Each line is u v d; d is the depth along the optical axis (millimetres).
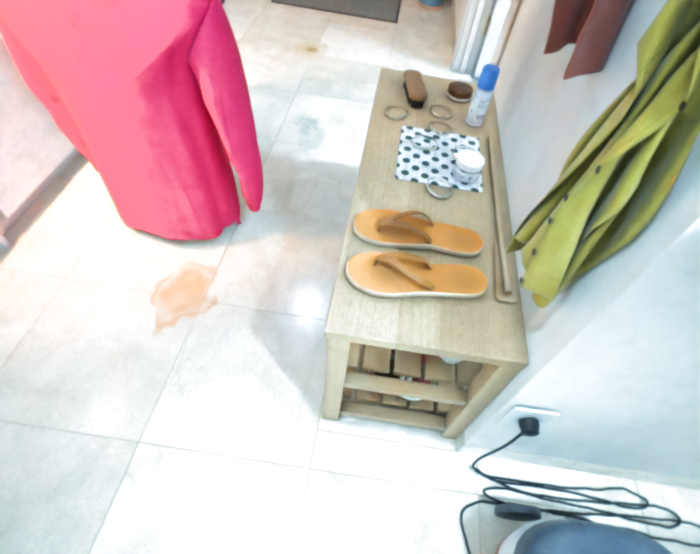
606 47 573
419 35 2489
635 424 769
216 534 870
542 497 978
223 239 1360
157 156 1043
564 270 517
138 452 949
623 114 387
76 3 805
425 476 984
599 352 587
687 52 344
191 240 1342
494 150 1050
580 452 926
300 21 2428
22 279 1189
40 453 926
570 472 1026
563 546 746
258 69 2044
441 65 2282
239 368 1097
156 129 981
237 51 945
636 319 516
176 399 1030
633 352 577
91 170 1488
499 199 919
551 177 728
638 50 357
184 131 1008
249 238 1374
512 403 761
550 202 505
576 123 665
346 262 775
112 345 1097
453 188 941
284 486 939
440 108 1146
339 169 1642
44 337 1091
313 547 875
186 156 1053
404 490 961
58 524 851
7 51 1124
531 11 1004
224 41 886
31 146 1249
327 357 764
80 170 1482
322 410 1053
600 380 652
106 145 1037
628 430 795
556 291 543
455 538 913
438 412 1020
